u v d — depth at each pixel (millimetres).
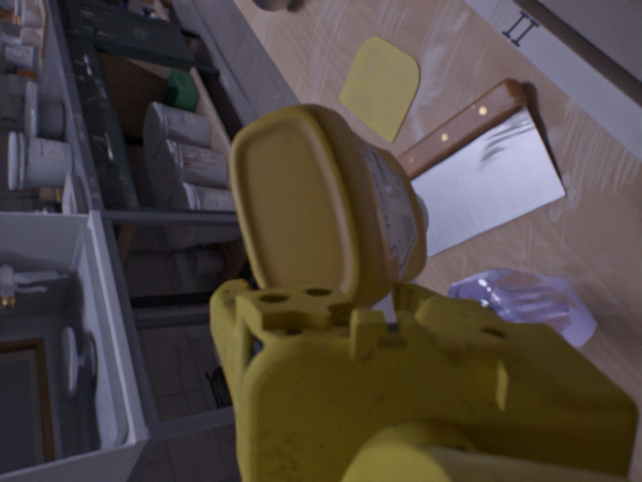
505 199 424
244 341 106
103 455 1147
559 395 77
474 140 442
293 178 148
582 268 375
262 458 79
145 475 1775
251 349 106
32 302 1804
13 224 1516
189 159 2300
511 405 73
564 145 386
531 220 408
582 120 375
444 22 483
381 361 75
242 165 153
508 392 73
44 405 1606
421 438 73
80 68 2292
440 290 486
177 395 2040
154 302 2249
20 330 1789
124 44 2593
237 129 2740
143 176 2898
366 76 573
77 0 2698
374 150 202
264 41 774
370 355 75
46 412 1595
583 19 351
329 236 144
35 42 2608
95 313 1514
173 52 2781
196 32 3228
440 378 76
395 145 537
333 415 77
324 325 88
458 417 77
